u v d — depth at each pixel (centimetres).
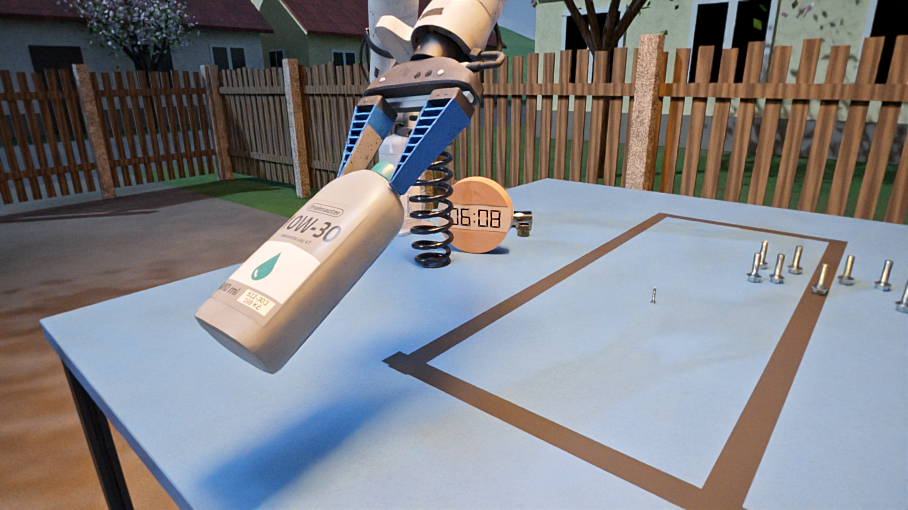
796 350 64.1
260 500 41.8
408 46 53.9
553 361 62.5
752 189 257.8
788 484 42.7
